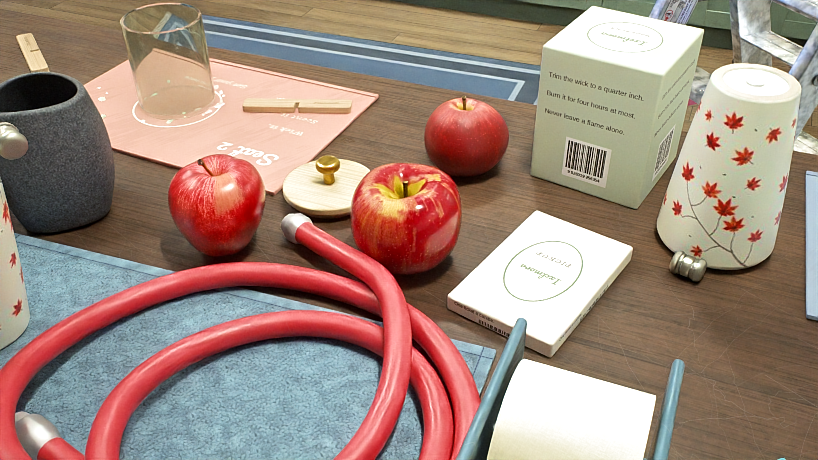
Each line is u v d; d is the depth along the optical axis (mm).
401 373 486
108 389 518
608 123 649
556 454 362
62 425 495
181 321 567
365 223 576
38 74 658
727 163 563
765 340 553
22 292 547
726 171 566
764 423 496
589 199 690
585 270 593
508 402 376
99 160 642
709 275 609
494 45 3142
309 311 549
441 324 569
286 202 691
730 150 558
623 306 582
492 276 588
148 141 769
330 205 659
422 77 2919
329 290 579
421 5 3478
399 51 3099
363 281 572
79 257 626
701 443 485
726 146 558
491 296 571
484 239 647
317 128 786
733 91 546
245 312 574
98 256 627
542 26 3285
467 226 661
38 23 1007
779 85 556
